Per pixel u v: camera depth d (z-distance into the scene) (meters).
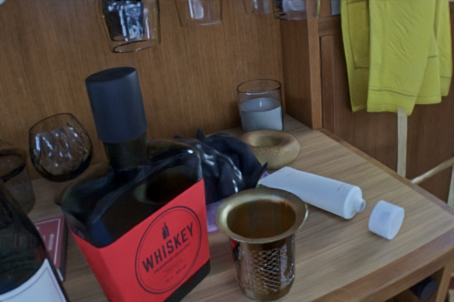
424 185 1.088
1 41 0.564
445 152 1.078
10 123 0.609
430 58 0.779
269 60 0.743
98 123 0.304
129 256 0.312
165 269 0.349
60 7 0.582
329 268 0.392
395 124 0.957
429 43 0.737
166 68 0.677
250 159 0.560
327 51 0.806
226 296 0.376
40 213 0.555
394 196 0.489
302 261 0.408
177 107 0.708
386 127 0.948
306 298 0.359
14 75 0.588
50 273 0.285
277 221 0.387
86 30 0.608
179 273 0.366
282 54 0.748
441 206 0.453
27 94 0.606
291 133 0.709
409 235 0.416
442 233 0.407
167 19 0.650
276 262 0.338
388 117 0.939
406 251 0.393
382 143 0.960
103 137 0.308
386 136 0.958
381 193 0.500
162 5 0.639
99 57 0.630
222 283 0.394
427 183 1.091
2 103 0.595
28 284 0.259
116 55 0.639
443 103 1.005
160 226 0.336
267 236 0.400
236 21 0.694
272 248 0.330
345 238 0.431
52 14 0.581
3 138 0.612
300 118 0.743
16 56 0.580
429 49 0.774
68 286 0.408
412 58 0.747
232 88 0.734
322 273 0.387
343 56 0.831
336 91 0.854
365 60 0.802
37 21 0.576
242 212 0.384
